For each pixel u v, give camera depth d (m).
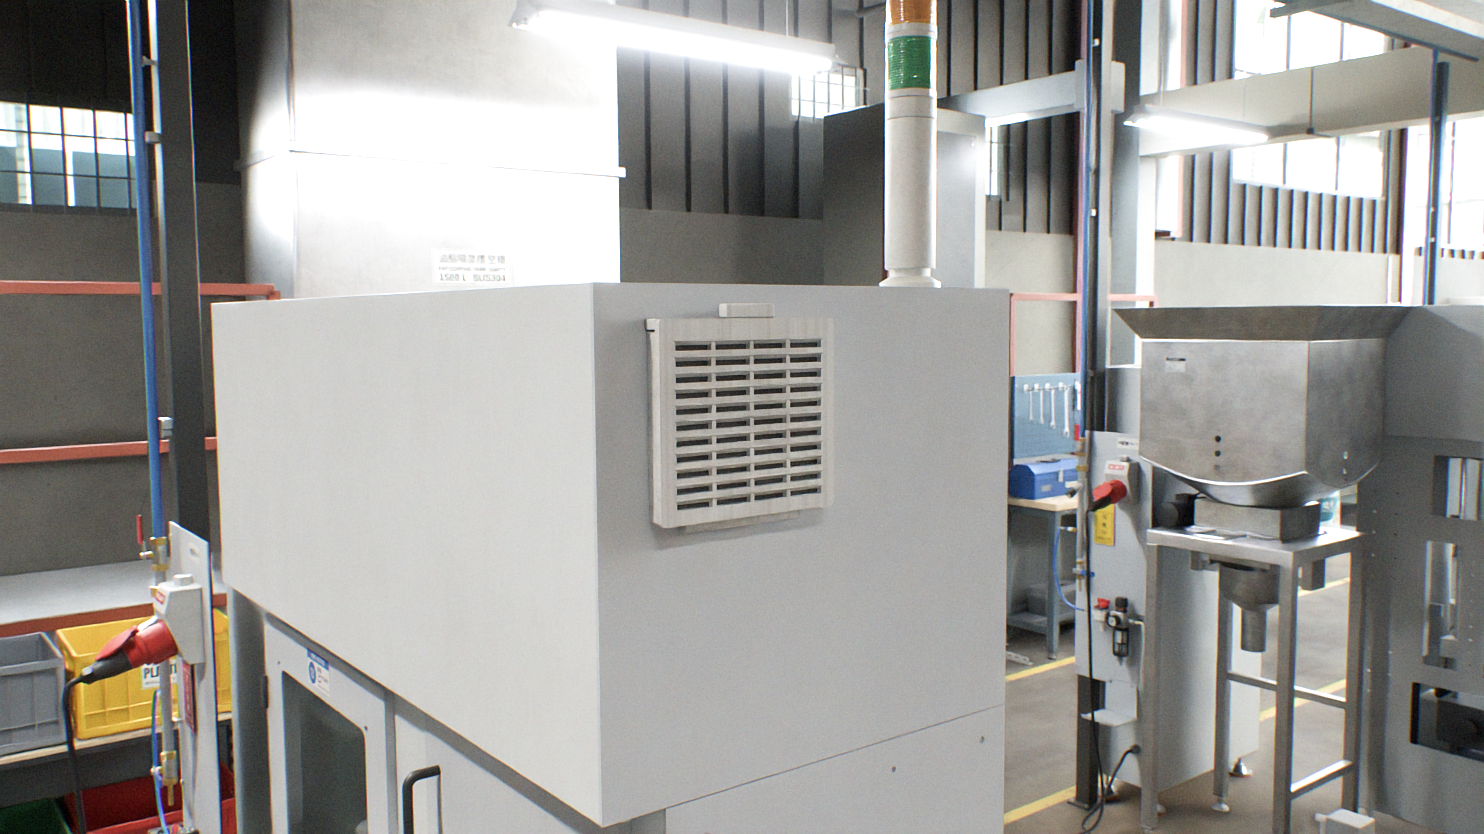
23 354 4.428
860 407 1.065
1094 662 4.372
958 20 7.438
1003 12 7.660
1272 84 7.031
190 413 2.438
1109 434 4.266
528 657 1.008
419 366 1.160
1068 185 8.204
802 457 0.997
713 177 6.359
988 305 1.162
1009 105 6.730
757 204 6.552
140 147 2.369
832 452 1.020
